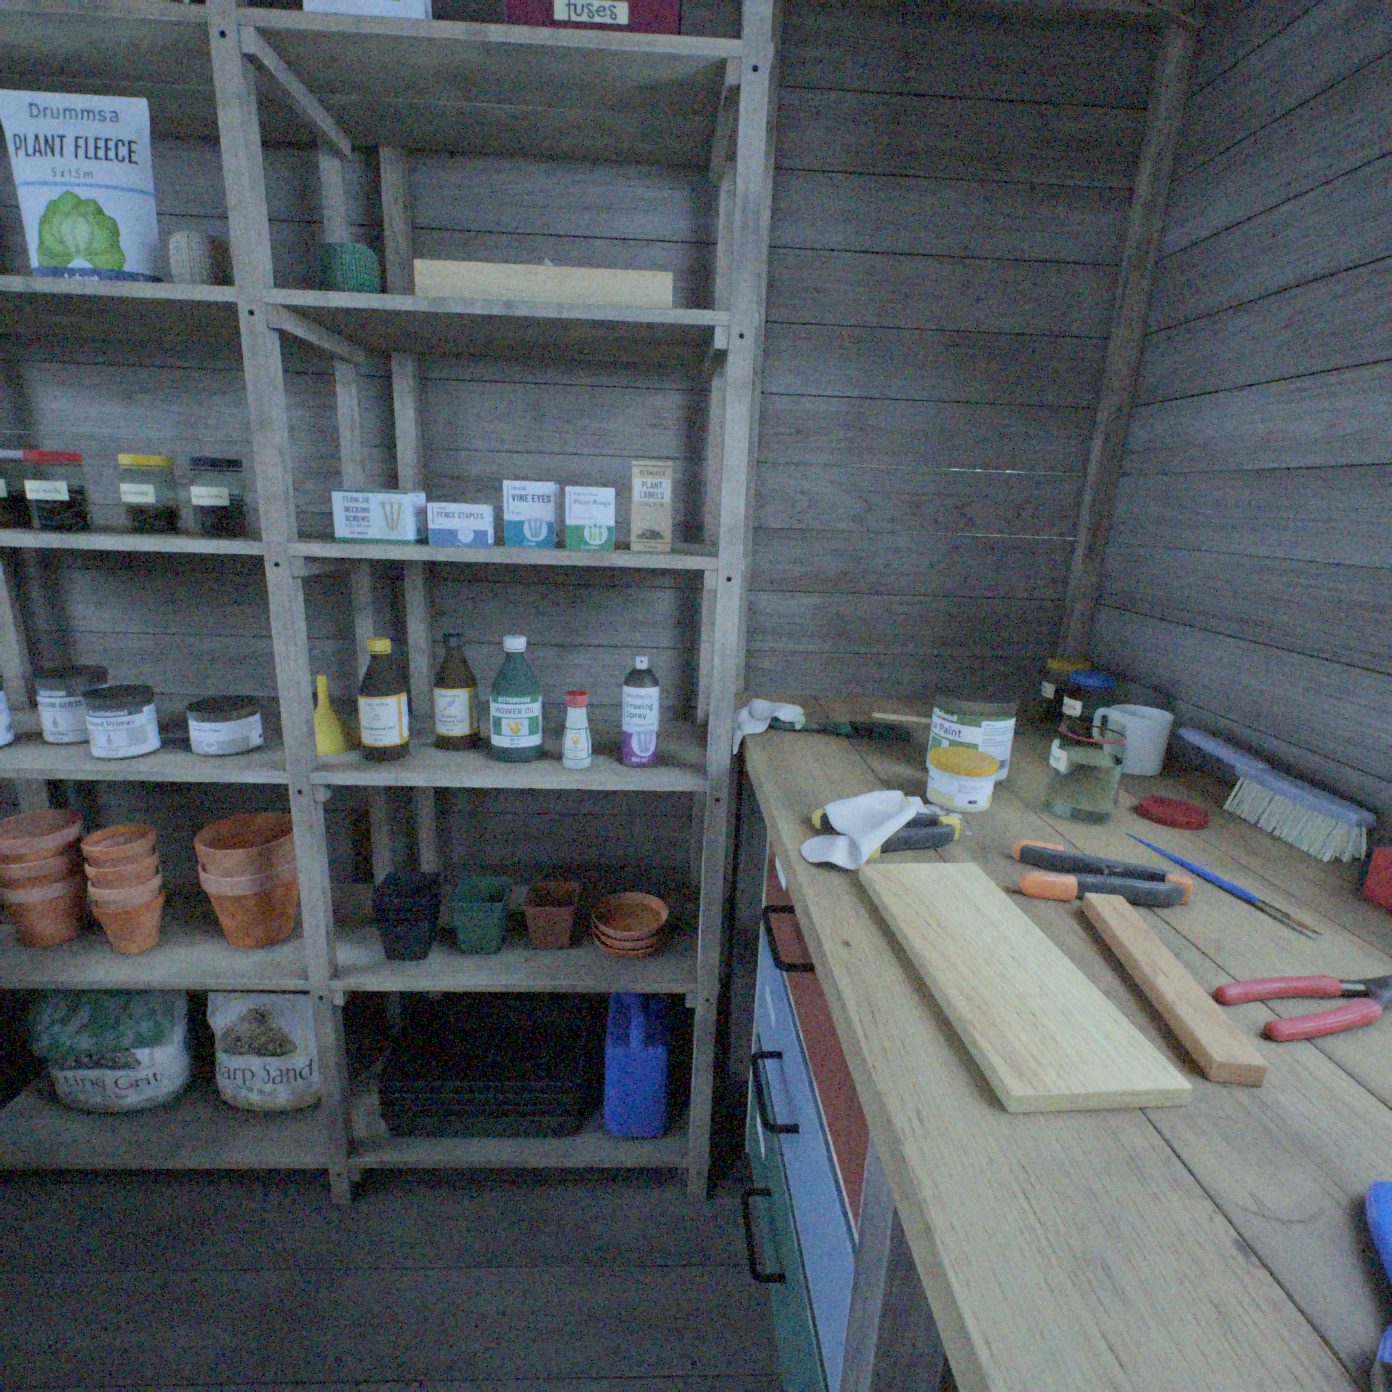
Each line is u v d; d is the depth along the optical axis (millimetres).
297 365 1315
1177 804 940
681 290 1308
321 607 1425
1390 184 884
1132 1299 359
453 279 993
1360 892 759
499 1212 1334
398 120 1109
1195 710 1177
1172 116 1240
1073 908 710
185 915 1392
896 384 1362
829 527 1423
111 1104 1366
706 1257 1269
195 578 1402
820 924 667
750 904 1469
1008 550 1447
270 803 1522
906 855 805
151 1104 1388
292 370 1317
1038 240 1310
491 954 1310
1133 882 715
